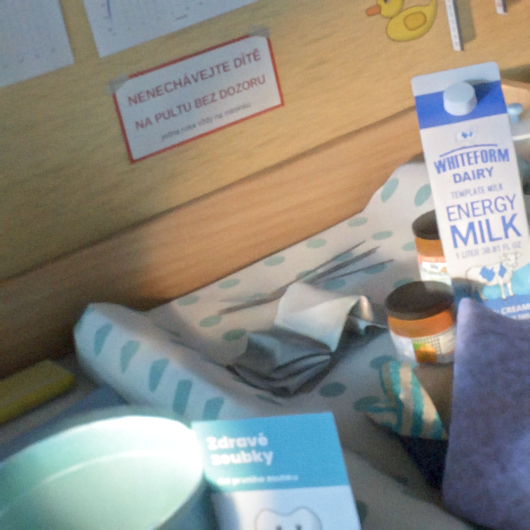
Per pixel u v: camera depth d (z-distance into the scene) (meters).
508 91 1.752
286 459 0.907
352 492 1.048
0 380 1.480
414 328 1.237
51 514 1.024
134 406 1.352
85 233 1.531
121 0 1.501
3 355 1.477
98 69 1.503
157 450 1.022
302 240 1.672
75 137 1.502
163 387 1.296
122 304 1.548
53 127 1.485
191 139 1.583
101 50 1.499
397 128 1.723
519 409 1.073
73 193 1.514
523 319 1.186
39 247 1.503
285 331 1.389
